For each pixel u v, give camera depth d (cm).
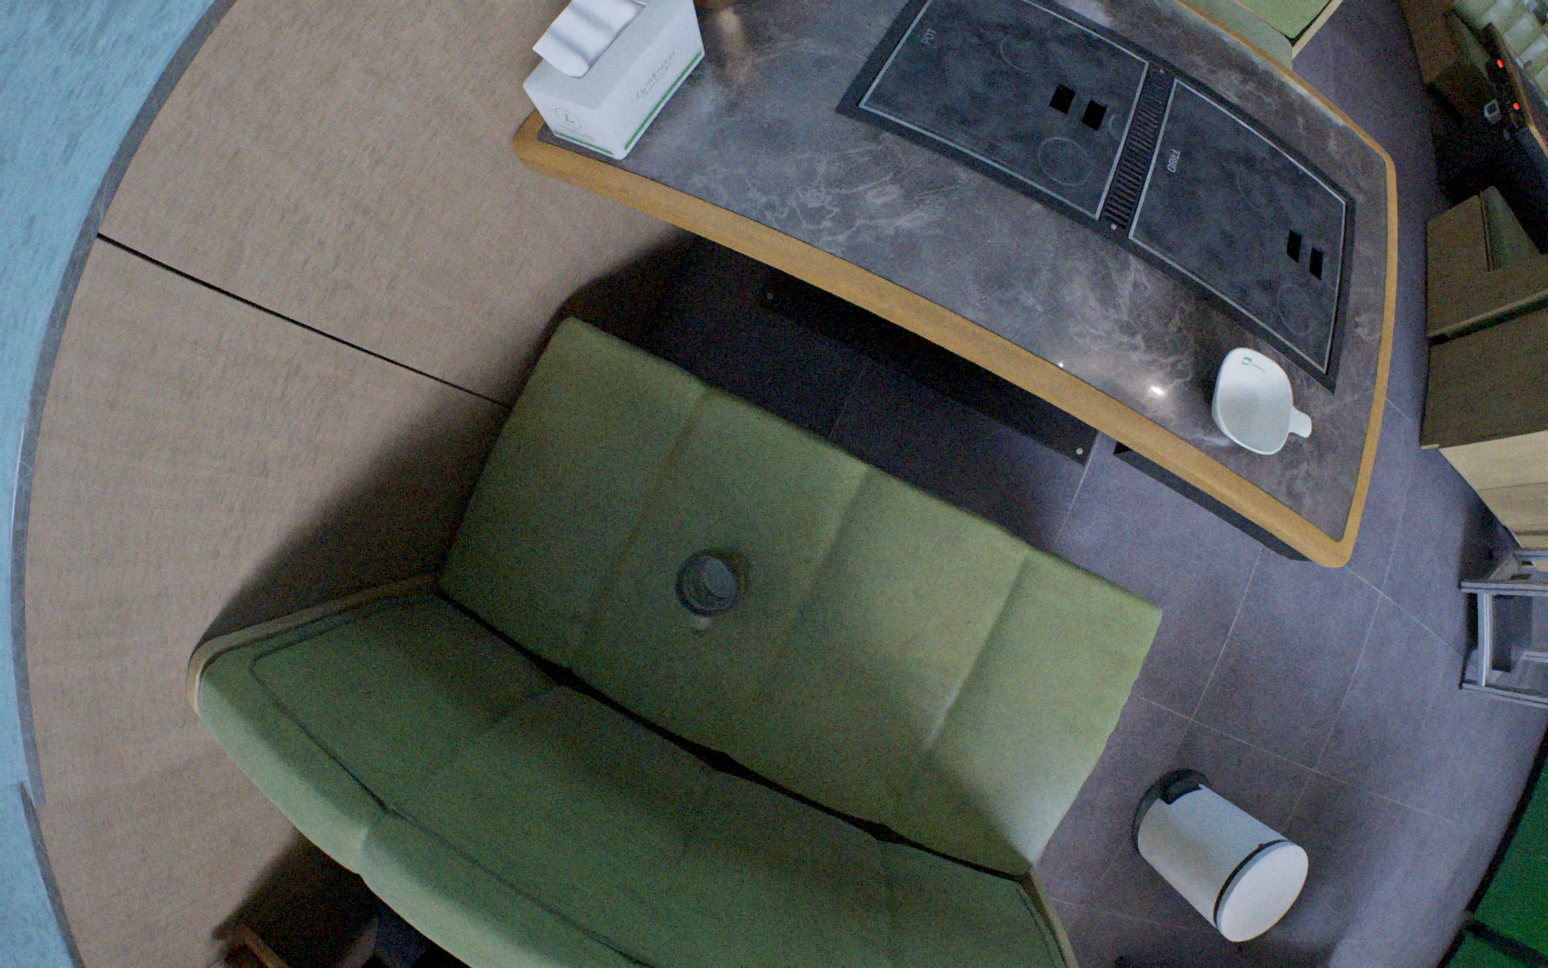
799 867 68.0
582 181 64.5
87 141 14.4
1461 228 123.1
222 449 42.4
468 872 43.3
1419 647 130.8
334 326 52.8
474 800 52.6
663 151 64.2
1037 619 90.6
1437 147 150.4
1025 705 88.5
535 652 90.1
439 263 65.3
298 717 45.9
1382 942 117.2
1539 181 96.1
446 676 69.3
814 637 89.7
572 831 56.3
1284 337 62.7
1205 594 133.2
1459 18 120.6
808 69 65.4
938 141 64.2
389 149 48.3
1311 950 119.5
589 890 49.5
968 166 63.9
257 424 46.5
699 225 63.5
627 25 56.0
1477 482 122.5
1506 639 108.6
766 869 65.2
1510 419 96.2
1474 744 125.9
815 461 93.1
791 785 88.2
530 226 79.8
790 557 91.4
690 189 63.6
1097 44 66.8
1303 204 64.8
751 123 64.6
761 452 93.0
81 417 22.8
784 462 92.9
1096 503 135.3
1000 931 67.4
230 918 52.2
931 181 63.9
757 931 54.1
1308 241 64.2
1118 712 88.6
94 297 21.1
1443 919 115.3
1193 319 62.5
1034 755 87.6
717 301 139.6
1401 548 134.2
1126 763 129.0
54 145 11.0
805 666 89.4
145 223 24.1
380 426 67.6
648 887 54.3
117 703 29.3
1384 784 126.2
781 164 64.0
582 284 102.8
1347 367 62.3
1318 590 133.1
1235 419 60.2
